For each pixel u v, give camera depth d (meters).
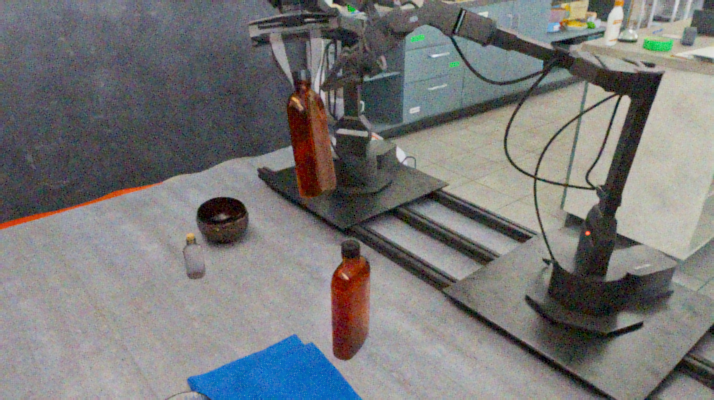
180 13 1.435
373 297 1.094
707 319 0.983
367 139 1.423
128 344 0.972
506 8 4.066
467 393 0.873
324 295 1.099
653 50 2.237
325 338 0.986
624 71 0.799
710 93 2.058
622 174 0.895
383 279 1.149
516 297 1.037
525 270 1.118
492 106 4.538
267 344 0.972
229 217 1.220
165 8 1.407
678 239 2.311
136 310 1.056
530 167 3.440
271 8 1.609
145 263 1.201
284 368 0.908
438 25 0.834
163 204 1.450
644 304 1.020
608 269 0.979
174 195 1.498
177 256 1.226
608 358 0.894
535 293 1.034
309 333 0.998
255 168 1.664
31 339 0.983
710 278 2.375
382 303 1.077
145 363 0.930
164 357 0.943
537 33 4.424
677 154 2.215
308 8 1.079
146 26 1.404
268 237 1.300
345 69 1.345
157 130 1.516
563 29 5.101
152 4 1.391
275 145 1.784
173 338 0.985
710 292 2.286
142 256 1.226
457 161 3.523
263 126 1.724
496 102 4.552
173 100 1.515
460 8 0.808
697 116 2.116
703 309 1.008
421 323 1.024
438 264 1.200
